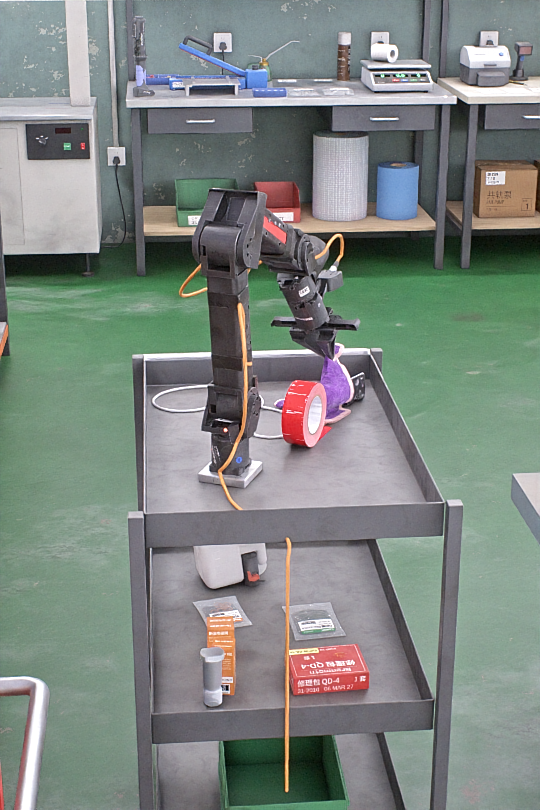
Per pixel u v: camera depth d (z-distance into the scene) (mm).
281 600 2443
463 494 3977
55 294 5975
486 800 2628
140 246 6214
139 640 1941
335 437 2297
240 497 2067
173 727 2025
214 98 5993
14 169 6011
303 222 6429
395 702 2045
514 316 5670
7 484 4040
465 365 5075
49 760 2748
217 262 1994
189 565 2570
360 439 2289
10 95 6558
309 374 2560
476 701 2952
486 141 6854
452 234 7014
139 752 2009
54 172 6036
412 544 3669
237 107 6019
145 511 1903
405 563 3564
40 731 1428
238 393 2072
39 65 6520
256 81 6263
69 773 2707
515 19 6648
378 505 1923
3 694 1516
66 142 5978
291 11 6537
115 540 3689
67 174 6045
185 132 6037
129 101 5944
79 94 6143
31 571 3519
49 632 3227
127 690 2991
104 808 2603
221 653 2092
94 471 4132
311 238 2308
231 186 6683
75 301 5872
